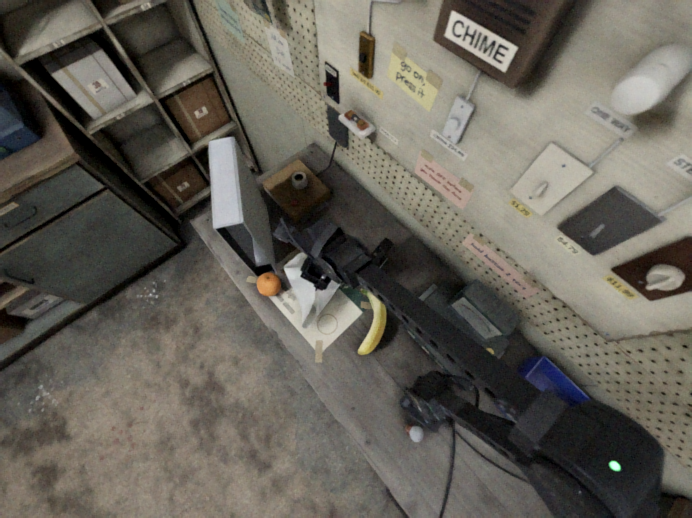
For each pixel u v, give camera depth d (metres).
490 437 0.412
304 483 1.407
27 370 1.616
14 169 1.035
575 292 0.529
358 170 0.969
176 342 1.678
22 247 1.184
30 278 1.303
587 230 0.432
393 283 0.429
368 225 0.954
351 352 0.796
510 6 0.303
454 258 0.844
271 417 1.523
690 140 0.288
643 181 0.343
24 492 1.387
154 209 1.775
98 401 1.553
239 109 1.614
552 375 0.740
